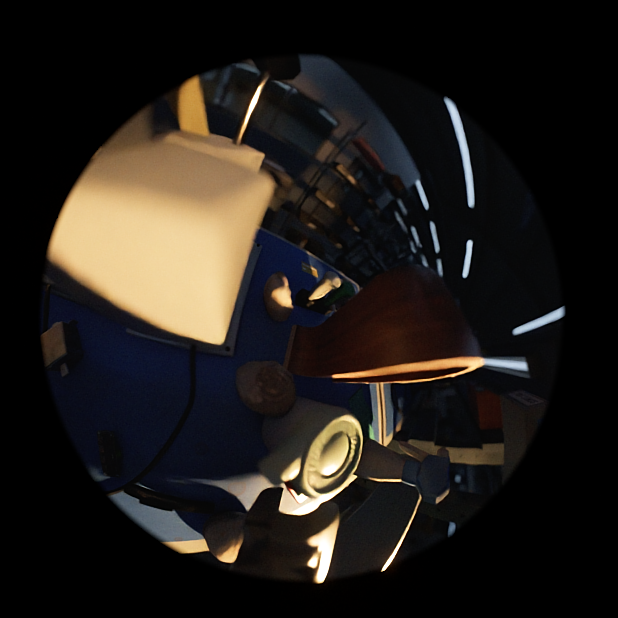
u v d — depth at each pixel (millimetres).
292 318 269
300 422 108
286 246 357
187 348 131
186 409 104
